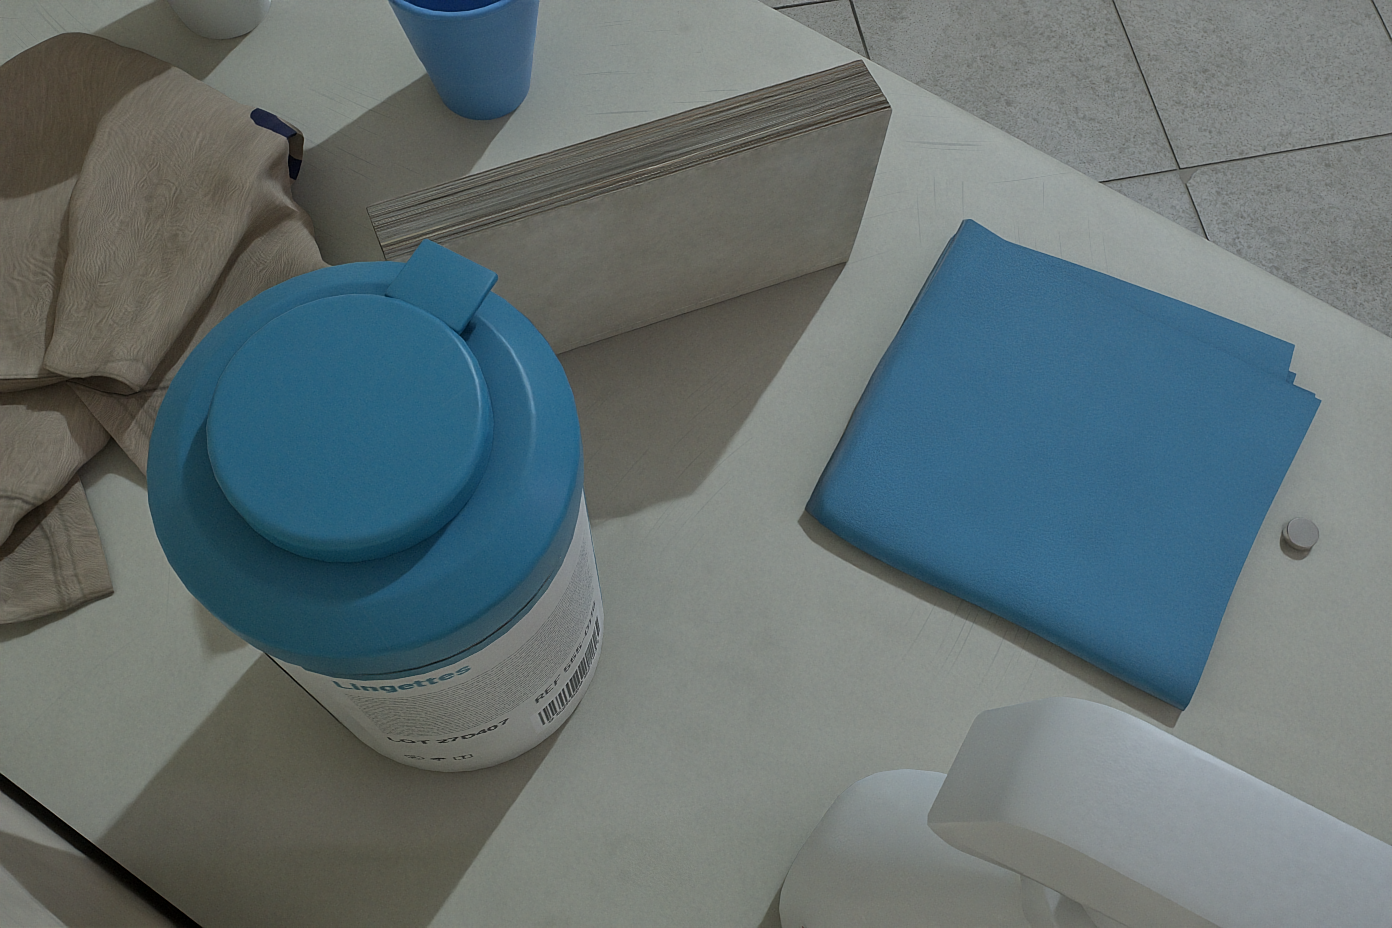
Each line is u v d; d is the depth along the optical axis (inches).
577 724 19.23
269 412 12.79
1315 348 21.65
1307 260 57.92
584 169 17.77
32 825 18.05
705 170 17.96
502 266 18.28
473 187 17.64
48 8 23.81
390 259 17.22
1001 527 20.09
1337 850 8.27
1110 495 20.32
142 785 18.82
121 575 19.95
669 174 17.76
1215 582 19.80
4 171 21.88
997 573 19.76
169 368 20.66
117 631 19.64
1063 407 20.85
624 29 23.83
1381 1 63.23
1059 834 8.43
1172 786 8.47
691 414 21.06
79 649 19.53
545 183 17.68
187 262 20.30
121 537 20.17
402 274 13.42
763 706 19.36
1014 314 21.44
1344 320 21.87
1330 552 20.36
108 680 19.37
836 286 21.95
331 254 22.04
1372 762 19.19
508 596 13.03
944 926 12.17
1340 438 21.07
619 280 19.78
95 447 20.31
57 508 20.19
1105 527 20.13
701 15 23.96
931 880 12.34
